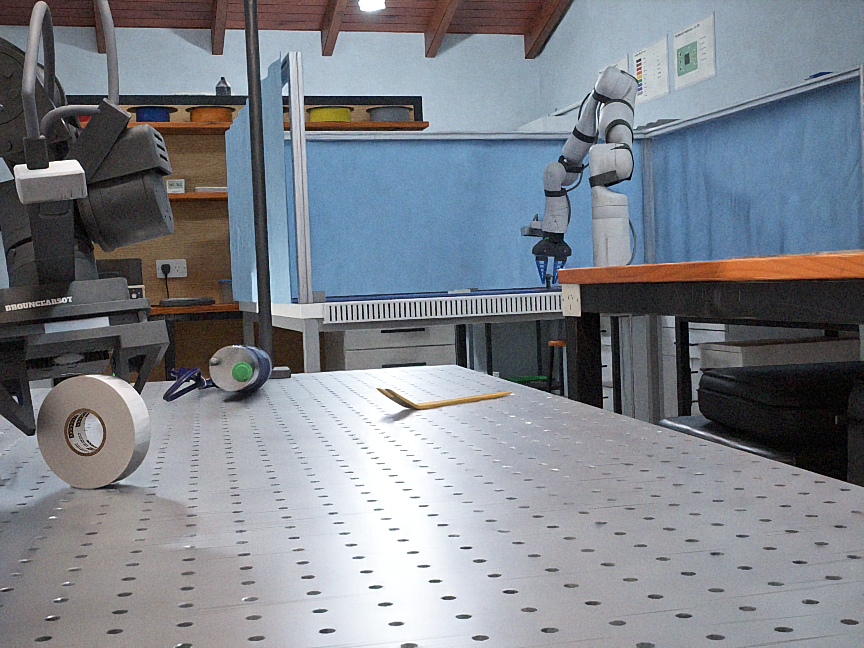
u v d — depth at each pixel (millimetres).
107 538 560
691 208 3898
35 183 607
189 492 679
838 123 3097
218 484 702
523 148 4037
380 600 431
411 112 4686
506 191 4026
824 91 3151
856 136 3024
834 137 3123
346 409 1093
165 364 4414
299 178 2500
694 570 456
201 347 4488
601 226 2735
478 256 3995
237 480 715
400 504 616
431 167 3941
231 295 4513
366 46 7480
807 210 3257
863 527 518
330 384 1375
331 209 3841
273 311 2929
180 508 630
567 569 466
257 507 624
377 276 3896
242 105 4505
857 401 1067
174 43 7157
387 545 521
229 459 804
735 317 1140
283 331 4571
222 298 4504
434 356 4187
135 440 695
